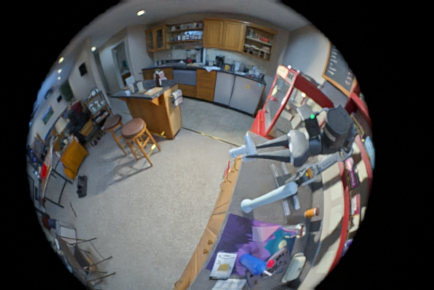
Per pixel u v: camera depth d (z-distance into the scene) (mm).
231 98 2094
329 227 154
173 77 2133
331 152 107
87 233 721
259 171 511
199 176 1453
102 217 975
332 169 292
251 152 277
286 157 184
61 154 797
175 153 1640
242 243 325
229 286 198
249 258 242
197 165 1543
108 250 703
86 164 1416
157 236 990
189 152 1659
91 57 593
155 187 1336
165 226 1072
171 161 1562
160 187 1341
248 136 280
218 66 1826
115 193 1219
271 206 409
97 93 1237
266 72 1636
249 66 1709
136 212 1123
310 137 131
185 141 1775
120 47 1761
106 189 1227
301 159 151
